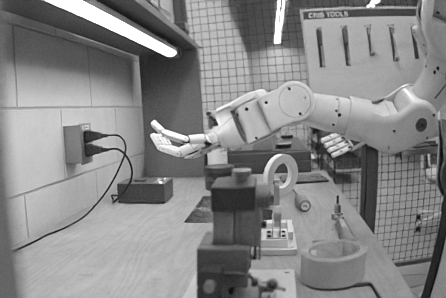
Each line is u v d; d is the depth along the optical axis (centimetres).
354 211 83.8
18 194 89.8
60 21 100.2
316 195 106.1
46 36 104.9
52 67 107.2
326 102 71.7
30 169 95.0
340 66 205.4
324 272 48.3
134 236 86.8
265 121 75.7
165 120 164.1
